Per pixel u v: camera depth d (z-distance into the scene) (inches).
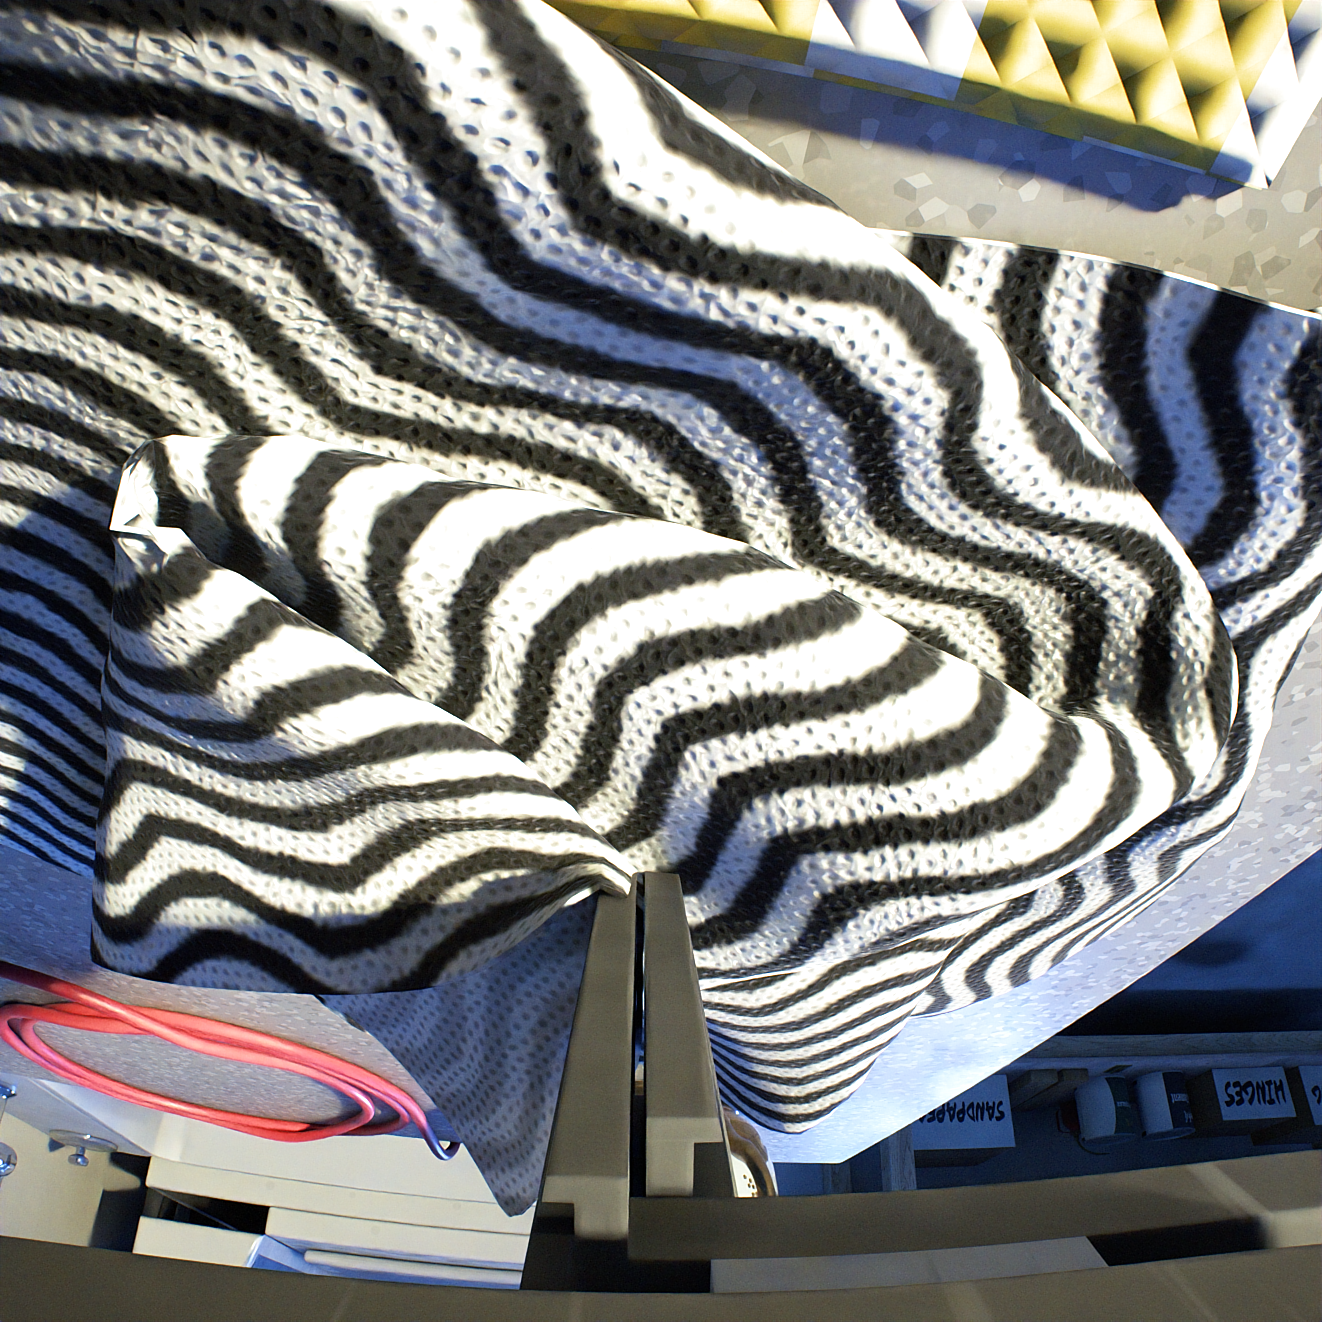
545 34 2.29
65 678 5.40
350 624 4.13
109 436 3.70
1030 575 4.28
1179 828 5.61
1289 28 2.45
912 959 6.15
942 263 3.27
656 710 4.21
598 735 4.41
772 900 4.77
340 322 3.25
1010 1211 2.13
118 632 3.99
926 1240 2.04
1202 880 7.22
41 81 2.26
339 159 2.52
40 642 5.13
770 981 6.13
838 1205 2.21
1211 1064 106.99
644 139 2.49
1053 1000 9.40
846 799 4.16
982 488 3.76
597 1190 1.99
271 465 3.59
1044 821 4.01
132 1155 43.54
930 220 3.20
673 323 3.09
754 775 4.28
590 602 3.89
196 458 3.48
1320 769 5.91
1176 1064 106.00
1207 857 6.90
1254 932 97.86
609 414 3.66
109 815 5.34
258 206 2.70
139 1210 44.40
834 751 4.09
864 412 3.40
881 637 4.03
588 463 3.94
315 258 2.93
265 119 2.37
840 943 4.76
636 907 4.57
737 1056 7.37
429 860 4.95
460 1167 35.99
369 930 5.03
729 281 2.87
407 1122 13.87
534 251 2.85
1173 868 6.21
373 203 2.68
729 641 3.97
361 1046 11.25
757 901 4.84
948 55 2.61
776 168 2.77
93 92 2.29
